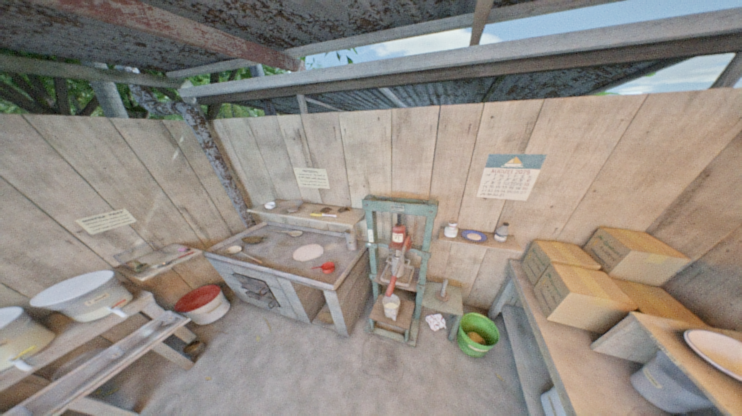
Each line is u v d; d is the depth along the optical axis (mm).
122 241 1357
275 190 1798
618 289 812
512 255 1372
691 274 822
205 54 1193
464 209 1296
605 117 844
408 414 1131
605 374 720
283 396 1220
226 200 1967
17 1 646
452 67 1073
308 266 1416
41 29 809
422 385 1258
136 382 1307
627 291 861
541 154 987
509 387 1239
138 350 1103
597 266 957
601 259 1002
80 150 1147
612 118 839
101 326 1097
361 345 1503
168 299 1650
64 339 990
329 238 1787
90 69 1165
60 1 481
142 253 1459
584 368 740
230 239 1748
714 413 617
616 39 755
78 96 10399
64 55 1098
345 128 1250
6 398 1054
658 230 972
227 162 1797
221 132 1615
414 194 1354
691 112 760
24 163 1001
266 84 1316
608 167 935
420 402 1180
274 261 1480
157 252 1491
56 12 711
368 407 1163
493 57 892
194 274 1803
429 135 1113
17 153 981
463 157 1119
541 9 757
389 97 1752
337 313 1375
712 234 780
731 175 754
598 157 926
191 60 1264
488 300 1698
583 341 833
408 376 1306
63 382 977
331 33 985
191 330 1649
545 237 1224
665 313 755
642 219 1007
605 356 777
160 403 1201
